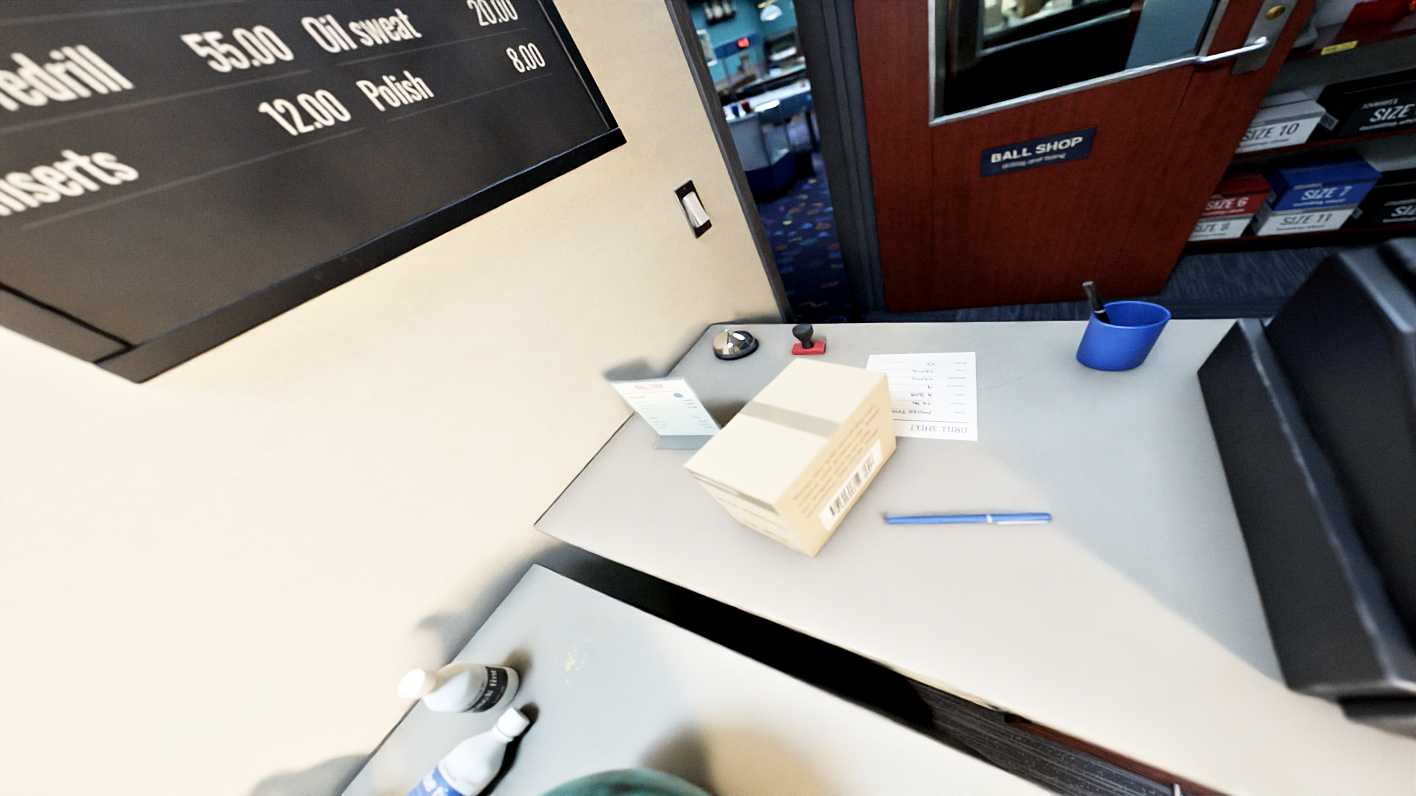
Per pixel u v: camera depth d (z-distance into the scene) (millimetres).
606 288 670
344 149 386
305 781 436
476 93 469
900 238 1846
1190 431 433
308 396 395
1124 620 335
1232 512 368
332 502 421
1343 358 297
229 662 377
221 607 367
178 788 362
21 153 262
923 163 1570
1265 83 1165
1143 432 447
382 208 415
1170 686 300
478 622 571
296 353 384
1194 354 501
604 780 276
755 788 358
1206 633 315
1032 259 1763
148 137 299
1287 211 1626
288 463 390
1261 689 286
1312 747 262
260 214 349
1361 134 1396
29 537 287
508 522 586
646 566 503
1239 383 391
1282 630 291
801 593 425
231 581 370
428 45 426
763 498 341
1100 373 520
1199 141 1305
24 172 264
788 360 733
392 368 447
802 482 359
